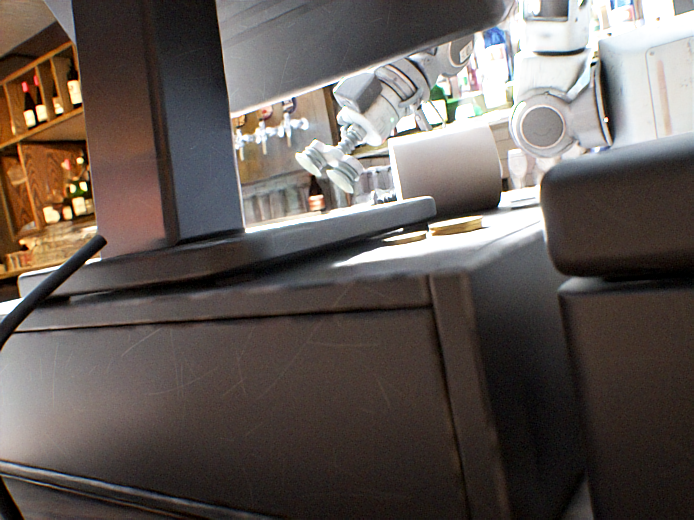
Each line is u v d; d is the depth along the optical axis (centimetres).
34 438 34.7
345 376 20.6
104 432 30.2
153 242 30.2
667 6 90.3
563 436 23.0
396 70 57.9
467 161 44.7
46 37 410.1
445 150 45.0
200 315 24.4
